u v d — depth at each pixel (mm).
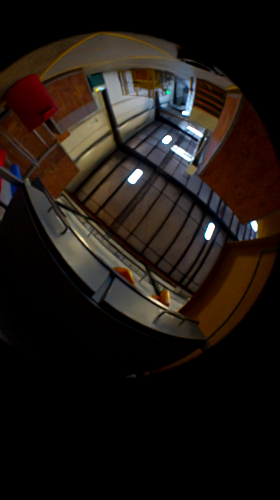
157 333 100
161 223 7031
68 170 2563
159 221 7071
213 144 688
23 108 411
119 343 96
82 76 823
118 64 873
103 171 9002
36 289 197
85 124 5265
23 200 326
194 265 5360
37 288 198
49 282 200
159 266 6133
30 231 267
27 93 288
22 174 1545
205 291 402
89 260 327
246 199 421
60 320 148
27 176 1669
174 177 7796
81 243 412
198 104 1738
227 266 352
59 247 258
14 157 1184
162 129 9766
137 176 7501
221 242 5083
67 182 2802
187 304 423
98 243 2862
